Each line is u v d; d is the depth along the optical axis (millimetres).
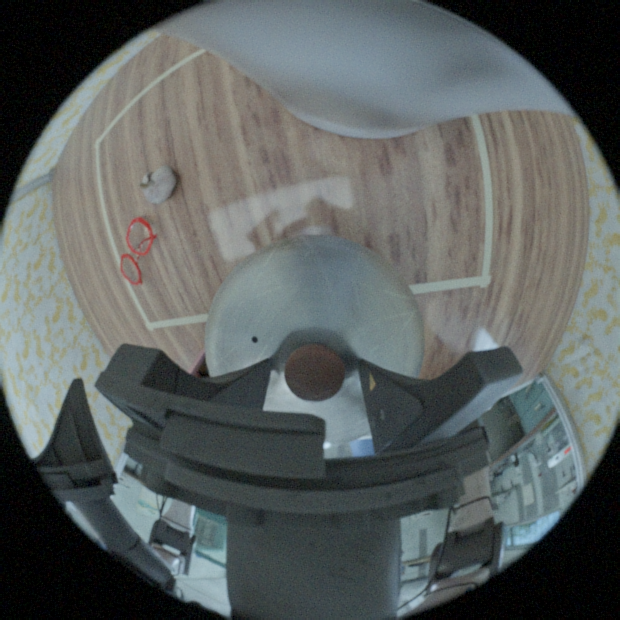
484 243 223
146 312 345
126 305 343
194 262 279
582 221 120
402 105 64
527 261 219
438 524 1480
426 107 59
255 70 51
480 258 235
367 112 87
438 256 245
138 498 709
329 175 208
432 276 261
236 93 146
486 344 317
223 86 136
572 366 222
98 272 302
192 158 195
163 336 376
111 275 303
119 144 155
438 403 51
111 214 230
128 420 505
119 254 276
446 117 72
